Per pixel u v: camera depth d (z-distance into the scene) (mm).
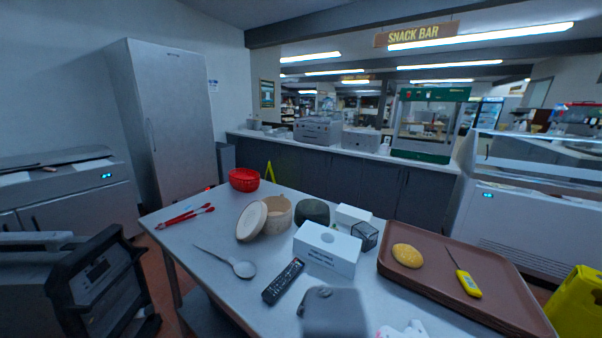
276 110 4469
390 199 1994
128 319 923
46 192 1312
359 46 3995
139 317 999
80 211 1438
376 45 2293
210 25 2777
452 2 1796
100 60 1892
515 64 5202
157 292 1388
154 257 1691
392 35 2181
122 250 928
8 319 669
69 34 1701
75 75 1771
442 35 1945
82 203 1440
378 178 2013
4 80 1473
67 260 675
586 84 3348
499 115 8341
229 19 2851
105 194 1545
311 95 14115
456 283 561
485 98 8460
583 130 2917
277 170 2830
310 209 849
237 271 611
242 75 3436
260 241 751
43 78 1624
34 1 1524
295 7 2431
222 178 2865
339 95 11819
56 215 1339
